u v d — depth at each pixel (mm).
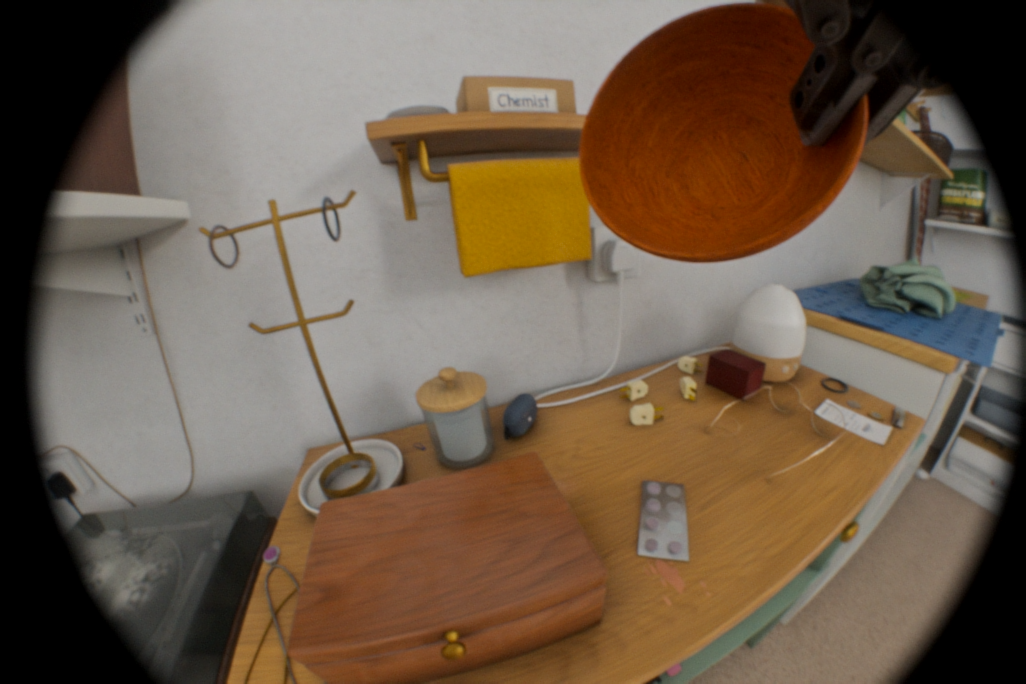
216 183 295
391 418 487
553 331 526
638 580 216
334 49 286
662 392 475
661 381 507
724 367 441
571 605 160
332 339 417
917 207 911
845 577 664
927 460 924
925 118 688
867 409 343
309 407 437
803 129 82
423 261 424
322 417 449
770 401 409
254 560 325
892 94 53
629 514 279
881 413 327
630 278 539
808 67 66
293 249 361
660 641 168
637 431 396
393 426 493
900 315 450
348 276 397
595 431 407
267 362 394
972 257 724
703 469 316
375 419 479
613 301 543
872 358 414
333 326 412
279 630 176
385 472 353
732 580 197
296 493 328
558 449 382
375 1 275
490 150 382
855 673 417
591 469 343
